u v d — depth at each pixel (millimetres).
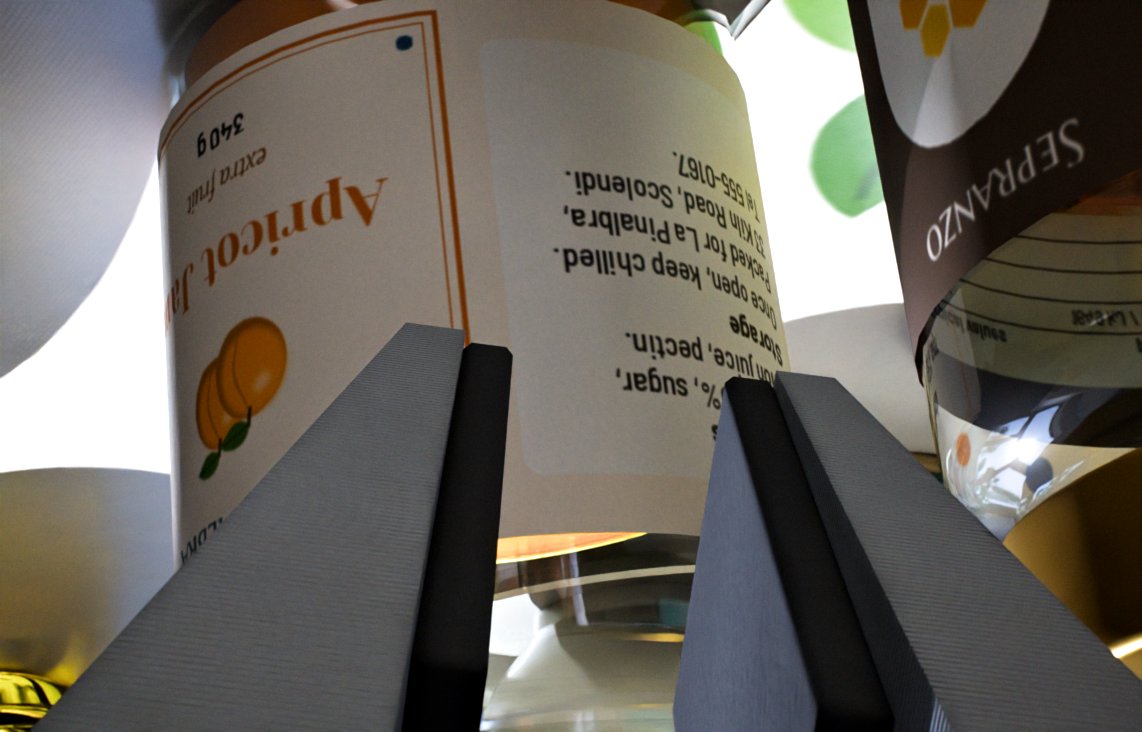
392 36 230
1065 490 152
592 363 217
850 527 64
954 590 59
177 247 242
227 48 245
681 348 223
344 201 224
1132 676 54
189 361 235
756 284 239
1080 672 53
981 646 54
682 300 226
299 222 226
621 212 226
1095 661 54
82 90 270
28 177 290
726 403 83
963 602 58
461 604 57
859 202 327
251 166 232
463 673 54
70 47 260
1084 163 149
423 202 222
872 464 72
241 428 223
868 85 181
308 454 64
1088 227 213
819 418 77
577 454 212
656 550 445
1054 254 210
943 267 163
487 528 63
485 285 218
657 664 450
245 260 229
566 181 225
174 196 245
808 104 295
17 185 292
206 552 53
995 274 204
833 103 296
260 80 235
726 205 238
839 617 60
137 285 326
